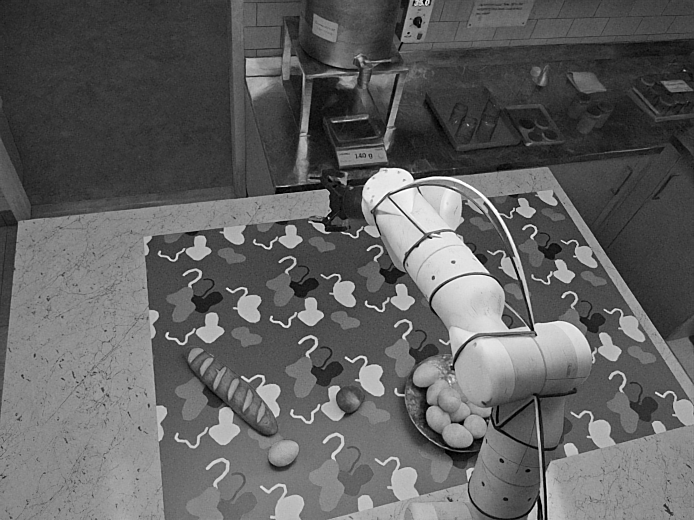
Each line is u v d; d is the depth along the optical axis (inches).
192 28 153.88
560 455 58.96
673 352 102.49
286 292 66.88
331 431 57.29
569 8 101.20
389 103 87.95
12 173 100.27
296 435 56.56
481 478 35.25
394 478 55.24
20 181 111.45
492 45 103.15
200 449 54.48
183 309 63.64
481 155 89.31
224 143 127.74
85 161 118.77
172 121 129.94
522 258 75.17
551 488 56.72
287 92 92.28
